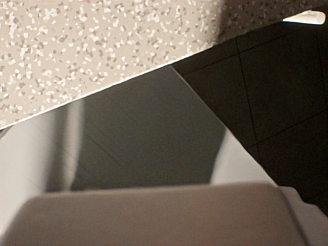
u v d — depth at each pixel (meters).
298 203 0.109
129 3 0.290
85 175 0.473
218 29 0.320
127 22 0.292
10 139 0.434
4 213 0.448
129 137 0.483
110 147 0.477
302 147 1.598
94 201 0.052
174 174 0.516
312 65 1.532
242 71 1.425
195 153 0.521
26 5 0.265
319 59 1.539
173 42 0.308
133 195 0.053
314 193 1.676
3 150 0.433
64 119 0.451
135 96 0.475
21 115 0.279
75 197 0.054
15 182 0.445
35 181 0.453
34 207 0.052
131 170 0.493
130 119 0.479
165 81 0.485
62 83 0.285
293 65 1.500
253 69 1.440
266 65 1.456
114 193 0.054
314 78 1.549
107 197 0.053
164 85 0.486
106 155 0.478
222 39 0.323
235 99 1.438
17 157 0.440
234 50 1.396
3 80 0.270
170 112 0.496
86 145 0.466
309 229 0.096
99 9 0.283
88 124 0.462
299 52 1.498
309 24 1.489
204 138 0.521
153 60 0.306
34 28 0.270
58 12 0.274
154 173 0.505
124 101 0.472
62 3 0.273
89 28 0.284
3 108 0.274
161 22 0.302
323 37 1.525
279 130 1.538
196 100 0.505
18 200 0.451
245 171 0.555
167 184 0.515
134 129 0.483
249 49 1.417
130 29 0.294
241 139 1.483
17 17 0.265
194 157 0.521
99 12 0.284
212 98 1.404
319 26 1.507
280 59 1.473
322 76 1.561
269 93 1.486
